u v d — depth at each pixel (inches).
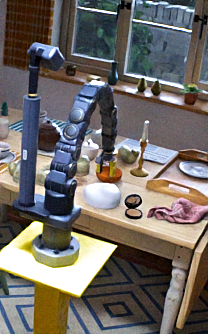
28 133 63.26
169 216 82.27
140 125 129.65
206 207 85.40
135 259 124.58
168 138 127.74
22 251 71.29
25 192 66.59
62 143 66.03
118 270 119.71
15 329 97.38
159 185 91.25
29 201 67.26
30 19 126.51
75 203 84.95
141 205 86.78
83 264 70.21
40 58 61.39
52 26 133.78
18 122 115.32
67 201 66.49
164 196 90.66
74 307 105.88
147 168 100.62
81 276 67.67
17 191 88.33
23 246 72.44
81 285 65.90
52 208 66.63
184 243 78.33
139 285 115.23
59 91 135.83
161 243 82.49
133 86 132.13
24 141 63.85
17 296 106.82
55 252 68.40
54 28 135.06
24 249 71.80
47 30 126.86
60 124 116.96
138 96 126.18
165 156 106.22
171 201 89.22
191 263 83.25
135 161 101.60
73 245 70.97
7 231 129.45
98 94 68.08
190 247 78.14
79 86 132.91
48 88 136.91
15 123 114.57
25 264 68.61
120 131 132.50
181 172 99.86
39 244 69.57
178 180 96.44
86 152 99.21
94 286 113.25
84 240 75.72
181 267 82.10
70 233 69.51
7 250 71.04
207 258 87.37
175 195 90.49
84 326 100.76
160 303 109.97
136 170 97.47
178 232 80.03
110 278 116.55
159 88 126.00
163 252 82.91
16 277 112.76
